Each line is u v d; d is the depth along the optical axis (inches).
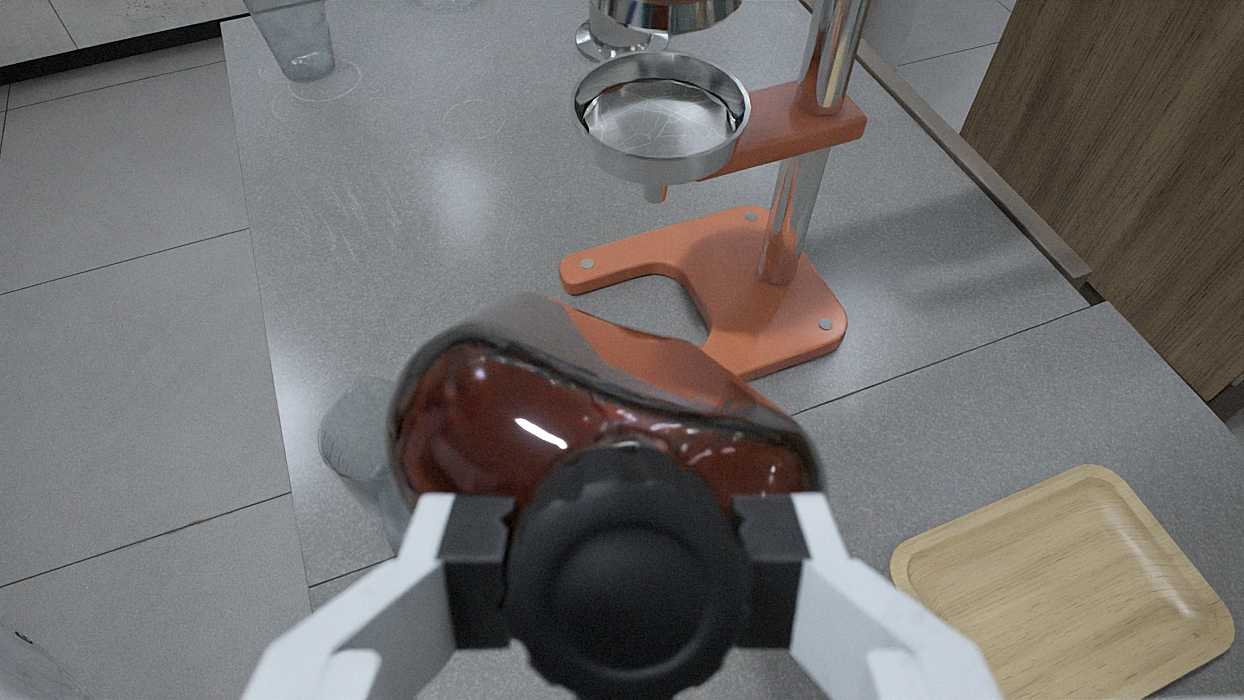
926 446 23.17
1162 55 55.98
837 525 21.66
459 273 26.95
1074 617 19.95
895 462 22.84
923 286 26.88
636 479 3.86
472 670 19.26
